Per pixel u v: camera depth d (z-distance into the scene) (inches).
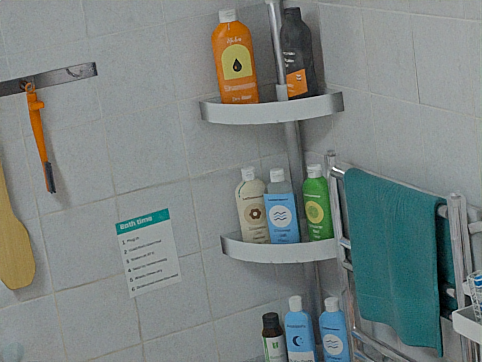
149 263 93.16
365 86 85.11
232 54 89.80
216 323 96.81
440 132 77.81
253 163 95.48
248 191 92.95
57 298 90.51
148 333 94.35
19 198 87.75
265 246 91.70
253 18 93.09
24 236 86.68
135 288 93.05
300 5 91.05
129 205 91.62
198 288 95.47
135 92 90.05
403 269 78.84
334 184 87.02
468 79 73.55
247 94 90.81
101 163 89.95
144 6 89.06
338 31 86.72
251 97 90.97
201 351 96.70
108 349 93.10
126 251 92.14
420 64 78.02
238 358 98.30
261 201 93.25
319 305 98.63
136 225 92.08
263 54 94.02
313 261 97.56
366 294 84.95
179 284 94.67
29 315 89.79
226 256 96.01
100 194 90.39
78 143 88.87
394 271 79.36
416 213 76.31
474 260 77.89
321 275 99.37
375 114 84.83
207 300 96.04
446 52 74.97
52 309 90.49
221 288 96.39
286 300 99.20
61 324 91.06
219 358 97.56
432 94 77.62
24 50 85.81
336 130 90.70
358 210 83.18
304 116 87.96
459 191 73.33
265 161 95.88
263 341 96.64
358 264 84.61
